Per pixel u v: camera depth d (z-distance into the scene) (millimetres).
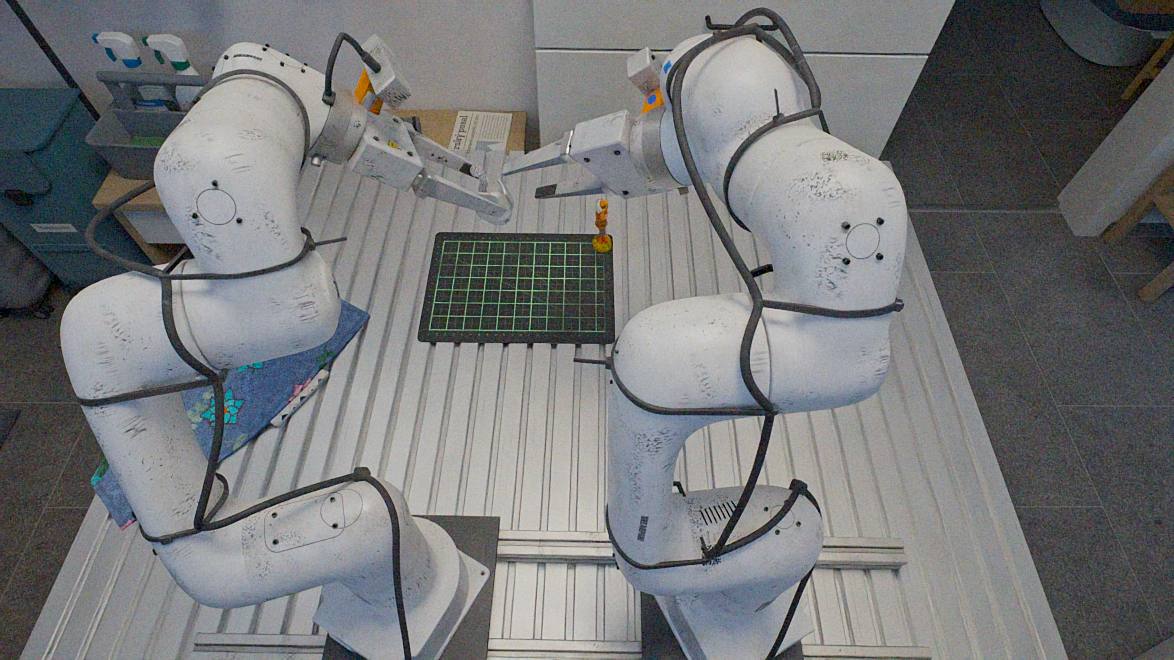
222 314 422
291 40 1577
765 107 438
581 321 1004
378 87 593
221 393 440
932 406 940
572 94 1380
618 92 1377
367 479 529
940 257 2092
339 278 1044
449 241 1090
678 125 390
